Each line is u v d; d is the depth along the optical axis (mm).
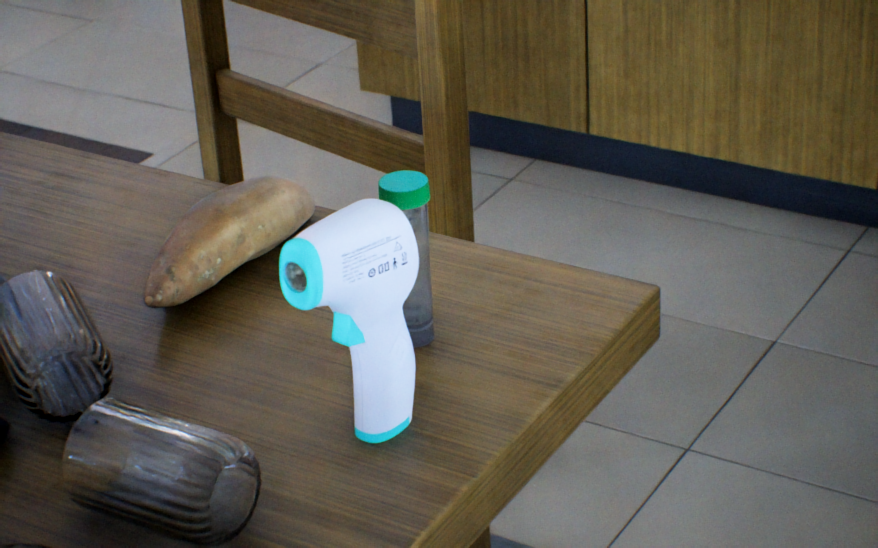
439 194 1802
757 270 2845
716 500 2325
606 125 3047
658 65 2942
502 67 3108
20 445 1142
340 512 1060
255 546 1036
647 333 1270
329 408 1159
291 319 1262
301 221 1353
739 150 2931
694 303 2766
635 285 1276
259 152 3340
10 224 1417
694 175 3082
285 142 3373
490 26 3084
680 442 2443
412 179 1175
